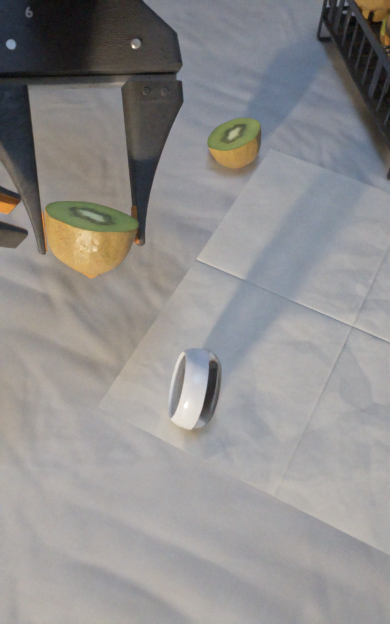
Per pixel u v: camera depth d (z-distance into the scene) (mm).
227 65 771
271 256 612
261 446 506
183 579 450
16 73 374
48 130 699
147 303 578
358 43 726
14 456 496
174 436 509
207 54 782
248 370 543
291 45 797
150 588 447
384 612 443
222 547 463
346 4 850
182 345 555
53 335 557
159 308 575
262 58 781
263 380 538
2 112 373
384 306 584
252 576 453
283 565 458
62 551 458
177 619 436
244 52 786
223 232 626
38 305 573
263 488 488
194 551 461
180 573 453
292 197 655
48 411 517
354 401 530
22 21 367
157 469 494
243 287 591
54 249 383
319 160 686
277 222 635
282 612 441
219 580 451
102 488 484
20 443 502
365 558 462
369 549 465
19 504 476
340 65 778
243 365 546
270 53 787
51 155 678
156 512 476
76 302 576
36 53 371
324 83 758
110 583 448
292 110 729
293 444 508
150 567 454
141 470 493
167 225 629
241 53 785
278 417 520
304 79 761
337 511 480
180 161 679
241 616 438
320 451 505
